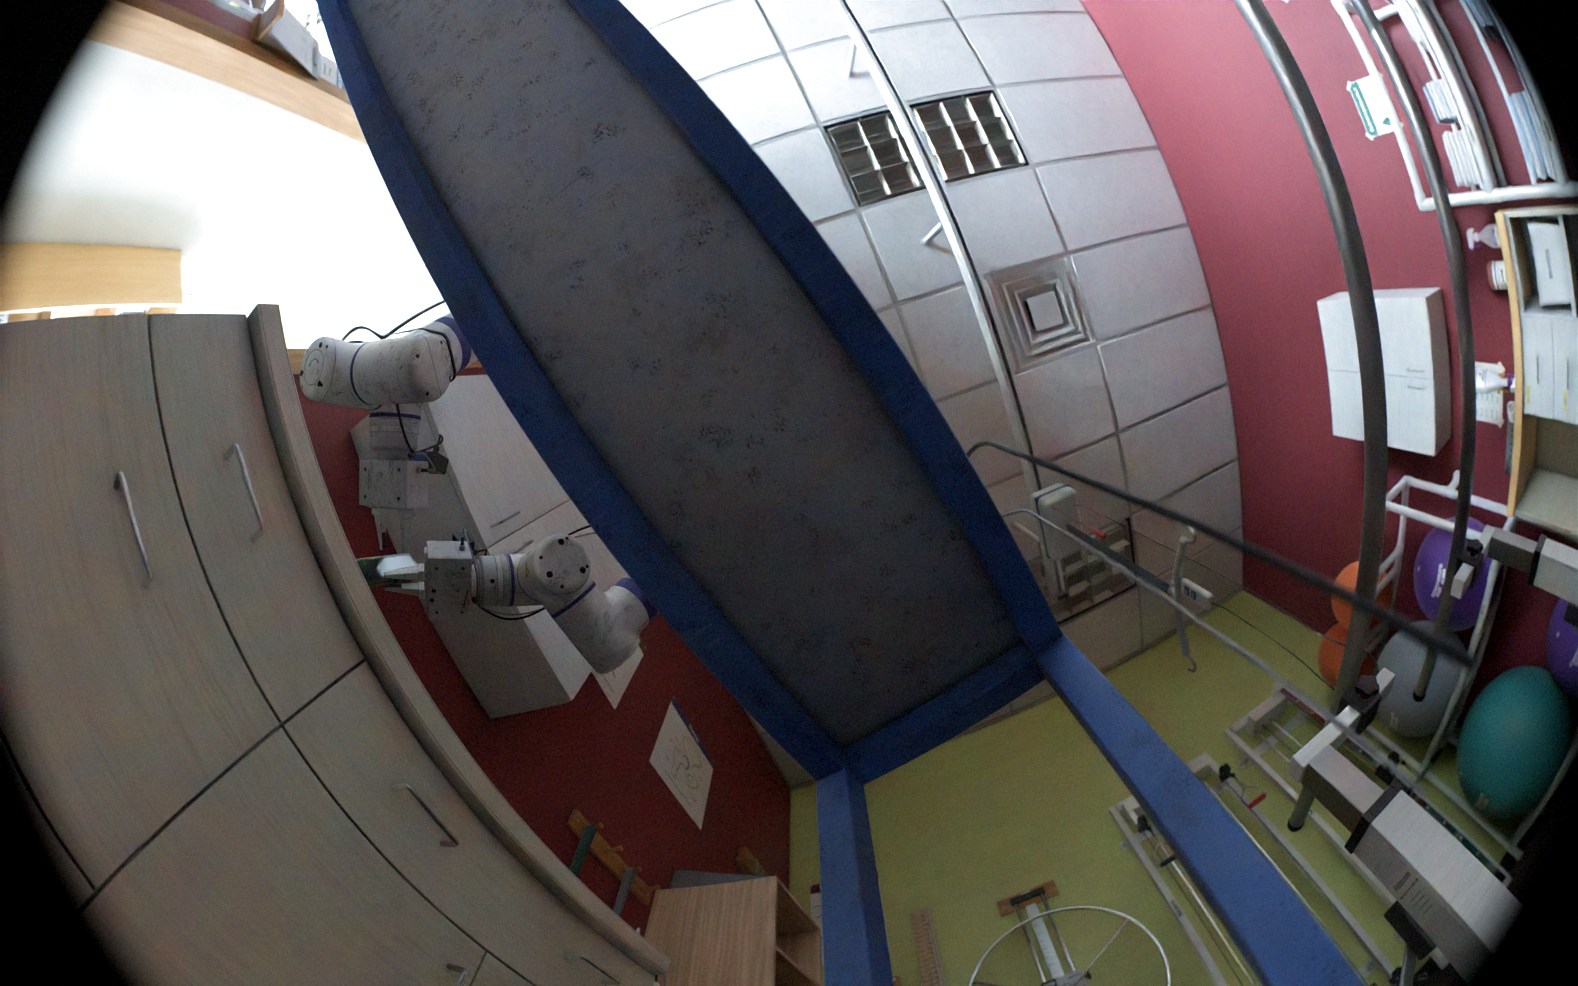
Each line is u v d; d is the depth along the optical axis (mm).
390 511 998
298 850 213
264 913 137
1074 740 2768
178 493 219
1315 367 1864
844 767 464
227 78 429
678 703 2332
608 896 1167
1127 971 1177
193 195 698
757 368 414
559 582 702
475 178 367
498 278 392
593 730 1576
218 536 260
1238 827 168
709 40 2274
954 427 2815
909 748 457
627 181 376
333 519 410
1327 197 292
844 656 473
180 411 227
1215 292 2536
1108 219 2517
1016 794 2581
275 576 323
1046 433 2821
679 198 381
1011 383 2313
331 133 1063
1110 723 310
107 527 128
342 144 1163
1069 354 2721
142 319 170
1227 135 1760
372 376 512
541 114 355
